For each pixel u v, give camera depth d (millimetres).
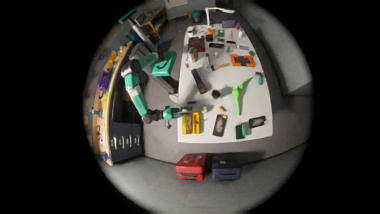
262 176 650
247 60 650
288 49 757
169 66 767
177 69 1697
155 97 1648
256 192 424
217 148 1305
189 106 650
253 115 567
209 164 1263
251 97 594
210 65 693
